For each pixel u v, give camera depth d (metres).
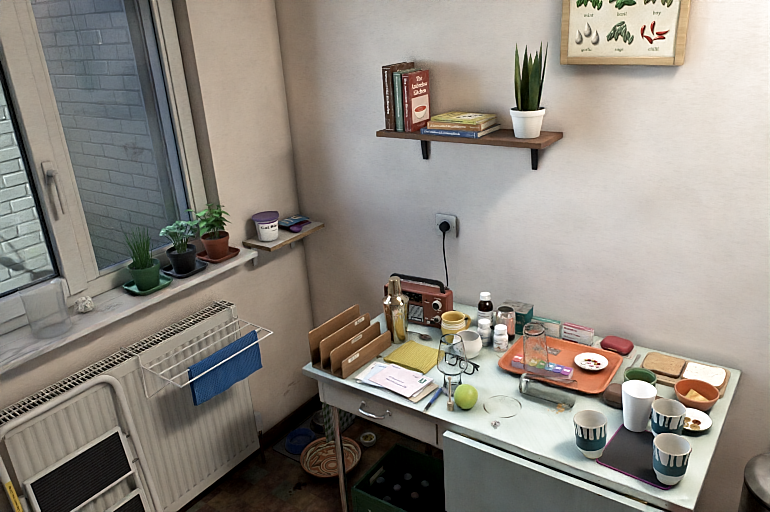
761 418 1.905
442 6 2.058
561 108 1.942
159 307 2.267
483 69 2.049
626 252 1.976
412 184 2.371
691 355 1.966
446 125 2.021
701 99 1.709
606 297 2.067
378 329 2.161
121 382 2.058
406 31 2.167
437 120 2.050
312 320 2.978
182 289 2.182
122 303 2.067
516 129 1.915
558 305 2.181
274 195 2.639
